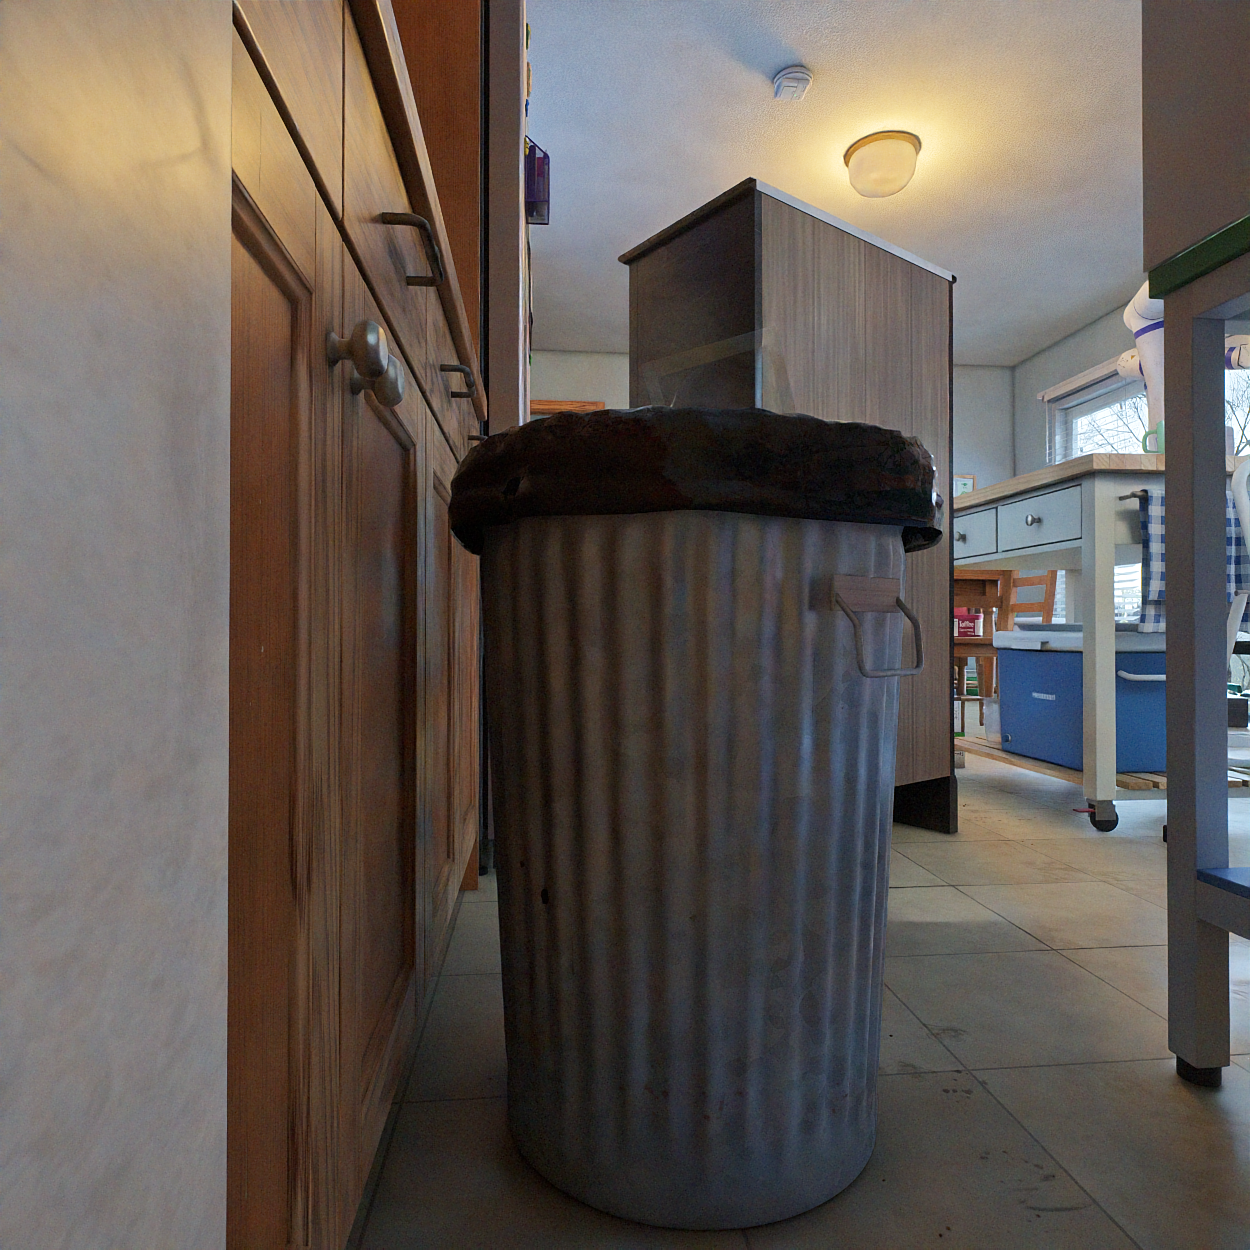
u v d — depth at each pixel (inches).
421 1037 37.88
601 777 25.94
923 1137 30.43
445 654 42.22
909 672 26.48
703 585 24.79
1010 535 89.79
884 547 27.58
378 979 24.96
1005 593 135.50
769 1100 25.94
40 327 2.68
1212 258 32.50
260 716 14.46
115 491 3.15
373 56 21.66
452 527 28.33
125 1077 3.24
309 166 16.55
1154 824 79.28
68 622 2.84
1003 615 135.90
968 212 148.91
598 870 26.04
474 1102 32.67
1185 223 33.55
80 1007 2.92
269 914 14.95
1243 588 74.51
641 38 105.08
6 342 2.51
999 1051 36.63
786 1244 25.14
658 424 24.05
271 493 15.03
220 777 4.19
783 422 24.37
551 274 174.97
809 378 63.74
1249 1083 34.06
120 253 3.19
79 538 2.91
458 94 59.62
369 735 23.61
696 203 145.79
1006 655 94.56
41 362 2.69
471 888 59.16
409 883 29.67
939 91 115.42
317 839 16.79
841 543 25.89
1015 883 60.86
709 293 63.98
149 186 3.42
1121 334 192.41
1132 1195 27.32
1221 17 31.81
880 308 69.43
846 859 26.88
